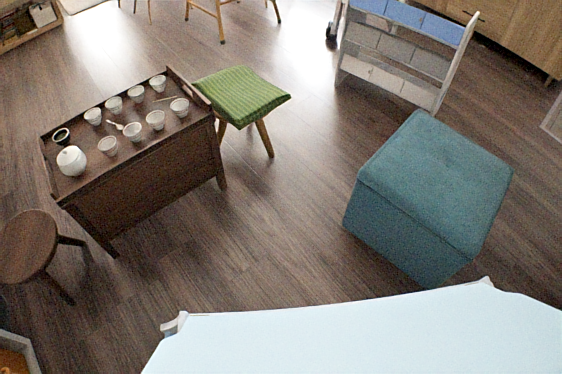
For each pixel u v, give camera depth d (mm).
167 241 1182
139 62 1942
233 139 1488
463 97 1696
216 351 448
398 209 872
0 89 1908
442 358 363
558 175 1344
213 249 1162
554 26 1517
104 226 1003
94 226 971
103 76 1871
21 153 1488
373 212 968
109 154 901
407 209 842
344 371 372
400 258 1008
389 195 865
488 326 419
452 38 1105
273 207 1266
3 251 860
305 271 1107
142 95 1048
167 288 1072
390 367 366
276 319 558
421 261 931
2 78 2004
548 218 1196
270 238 1186
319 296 1052
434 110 1406
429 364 356
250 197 1295
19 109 1731
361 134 1500
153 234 1199
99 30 2314
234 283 1085
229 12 2348
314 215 1241
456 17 2082
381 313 538
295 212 1251
